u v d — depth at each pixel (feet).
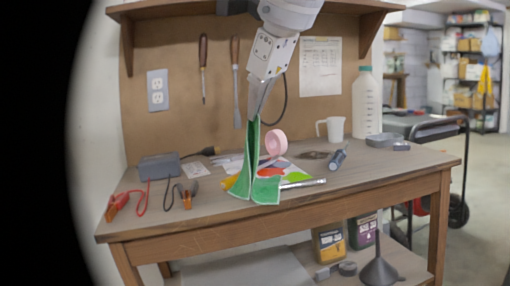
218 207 1.569
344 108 3.506
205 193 1.729
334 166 2.268
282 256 3.032
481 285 4.848
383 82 18.824
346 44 3.355
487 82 15.124
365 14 3.275
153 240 1.278
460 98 16.402
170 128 2.276
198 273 2.446
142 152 2.095
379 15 3.077
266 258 2.955
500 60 16.364
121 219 1.181
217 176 2.042
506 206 7.926
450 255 5.776
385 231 4.312
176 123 2.312
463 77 16.693
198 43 2.311
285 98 2.973
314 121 3.297
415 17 16.801
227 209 1.562
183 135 2.379
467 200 8.318
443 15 18.083
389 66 16.107
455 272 5.237
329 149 2.896
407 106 20.362
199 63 2.363
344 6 2.776
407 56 19.581
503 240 6.276
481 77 15.216
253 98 1.576
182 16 2.152
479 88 15.423
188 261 2.545
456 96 16.570
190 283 2.265
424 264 3.144
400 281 2.850
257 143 1.656
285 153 2.716
